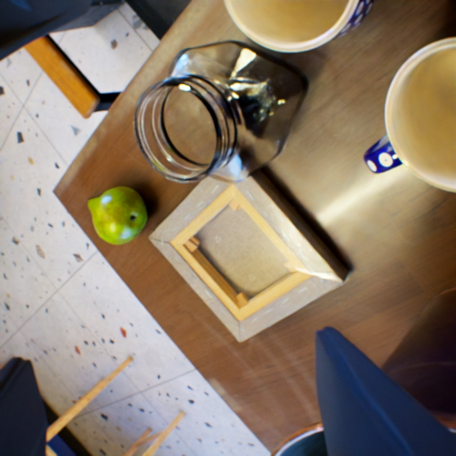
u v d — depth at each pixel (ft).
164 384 6.479
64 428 8.894
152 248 1.791
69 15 0.524
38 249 6.644
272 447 1.958
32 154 5.821
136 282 1.924
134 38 4.342
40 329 7.659
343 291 1.449
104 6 4.032
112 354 6.819
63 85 2.092
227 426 6.188
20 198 6.354
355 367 0.179
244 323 1.620
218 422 6.247
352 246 1.369
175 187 1.609
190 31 1.333
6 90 5.583
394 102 0.848
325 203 1.355
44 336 7.693
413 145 0.926
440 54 0.963
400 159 0.882
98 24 4.476
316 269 1.382
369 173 1.251
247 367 1.811
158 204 1.681
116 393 7.279
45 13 0.490
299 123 1.292
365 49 1.118
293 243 1.385
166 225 1.608
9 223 6.771
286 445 0.826
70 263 6.370
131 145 1.628
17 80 5.405
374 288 1.389
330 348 0.200
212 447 6.605
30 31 0.468
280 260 1.509
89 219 1.908
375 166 0.961
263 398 1.845
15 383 0.193
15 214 6.585
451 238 1.207
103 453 8.638
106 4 4.015
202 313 1.805
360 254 1.367
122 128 1.617
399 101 0.882
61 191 1.926
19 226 6.659
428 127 1.034
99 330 6.714
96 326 6.709
